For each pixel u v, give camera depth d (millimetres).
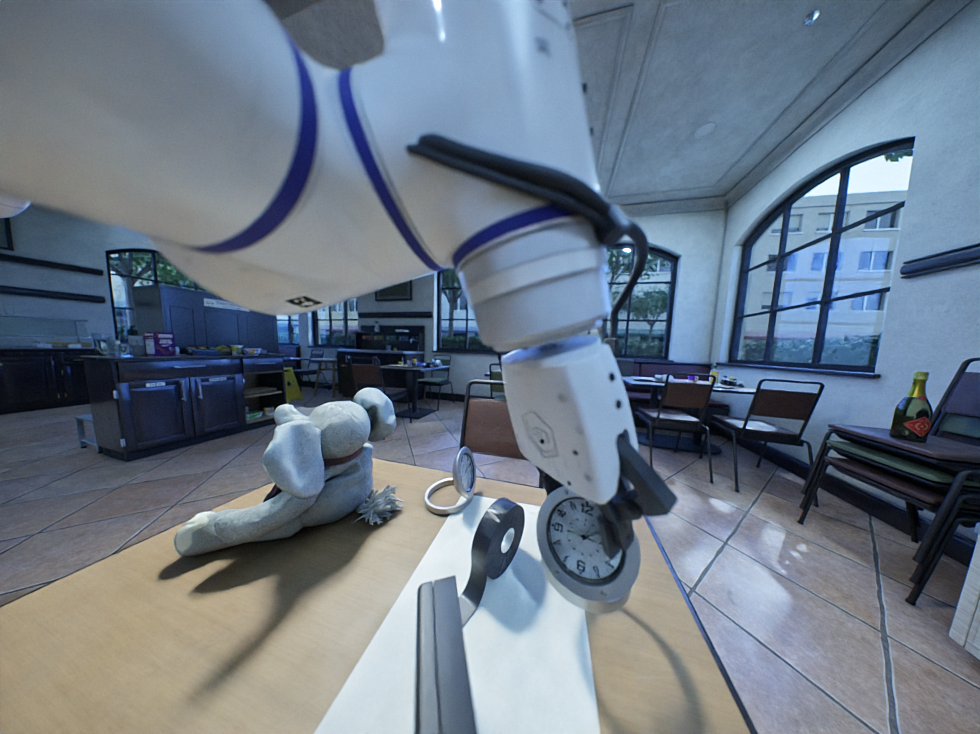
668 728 160
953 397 1035
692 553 1081
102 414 1654
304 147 78
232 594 235
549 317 111
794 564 1035
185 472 1566
